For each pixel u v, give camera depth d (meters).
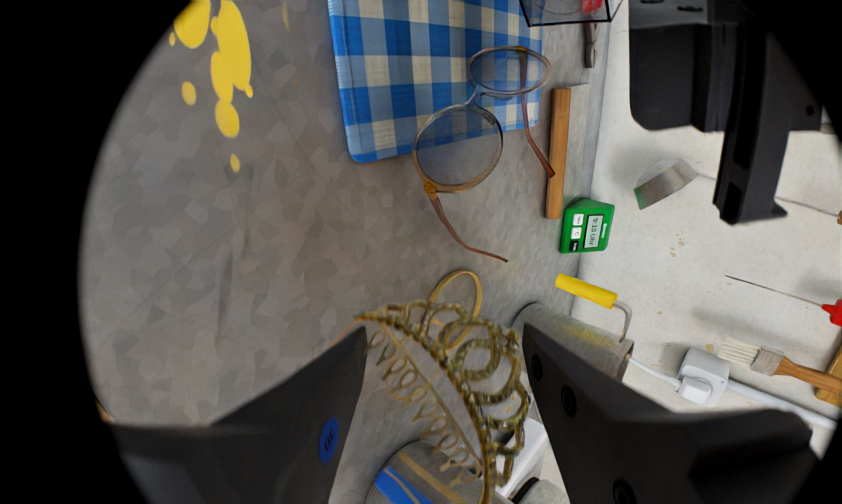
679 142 0.443
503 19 0.260
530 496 0.519
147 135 0.120
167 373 0.154
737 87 0.080
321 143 0.185
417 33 0.204
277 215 0.179
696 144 0.430
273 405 0.074
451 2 0.215
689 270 0.505
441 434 0.406
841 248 0.357
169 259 0.143
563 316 0.461
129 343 0.136
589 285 0.428
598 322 0.650
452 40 0.228
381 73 0.195
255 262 0.177
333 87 0.179
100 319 0.123
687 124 0.095
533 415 0.699
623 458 0.067
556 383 0.097
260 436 0.061
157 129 0.123
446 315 0.335
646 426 0.060
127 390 0.139
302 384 0.083
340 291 0.227
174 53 0.116
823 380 0.377
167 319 0.149
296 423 0.074
